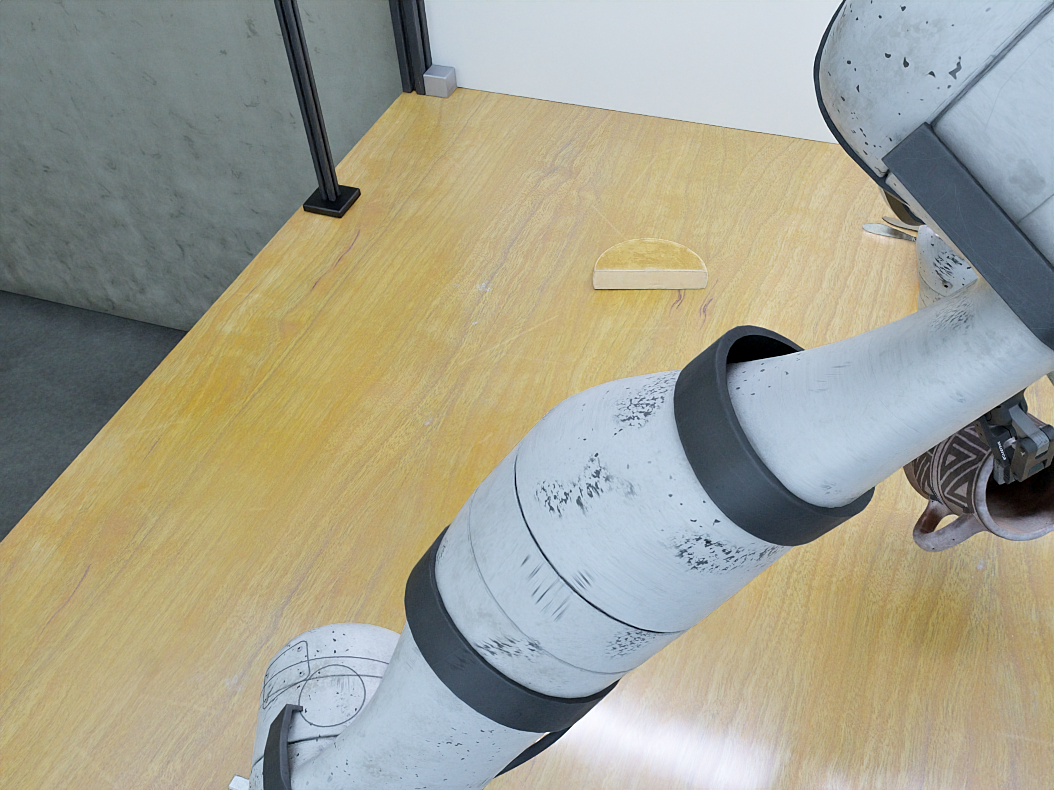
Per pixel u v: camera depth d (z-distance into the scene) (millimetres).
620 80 1474
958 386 249
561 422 336
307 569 959
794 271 1228
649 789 794
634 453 308
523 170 1414
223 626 920
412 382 1129
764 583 920
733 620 895
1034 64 212
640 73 1454
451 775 408
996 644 865
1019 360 240
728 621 895
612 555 313
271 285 1264
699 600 323
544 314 1198
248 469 1051
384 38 1619
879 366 269
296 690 473
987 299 247
